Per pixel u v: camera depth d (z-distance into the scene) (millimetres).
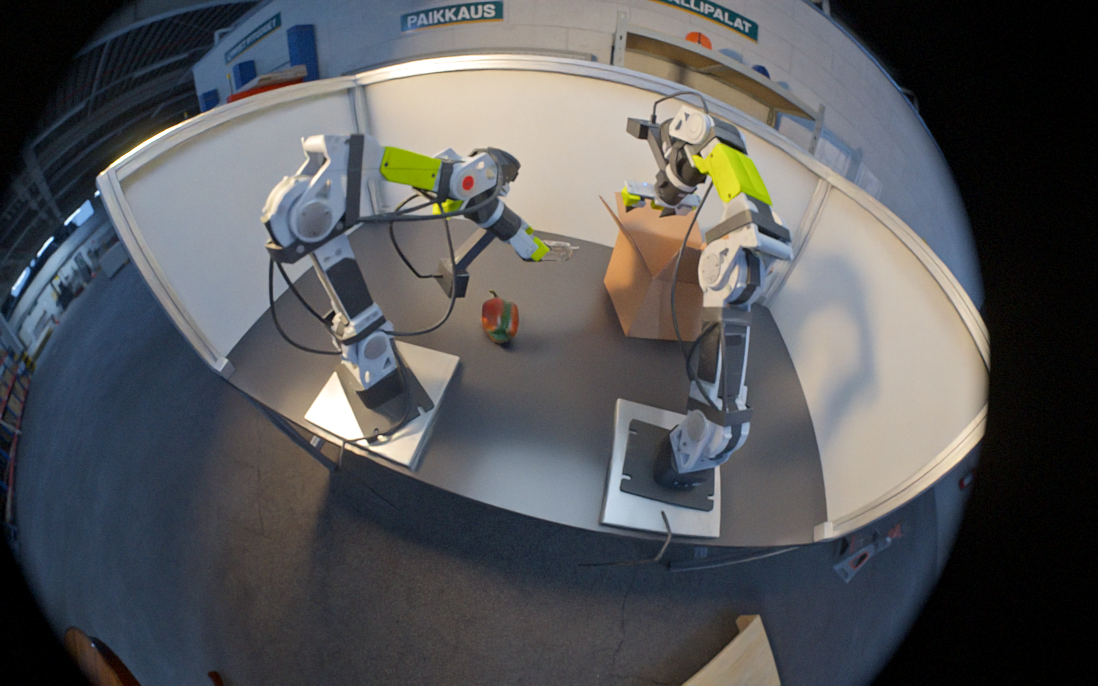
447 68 531
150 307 2082
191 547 758
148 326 1839
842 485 255
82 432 918
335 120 644
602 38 736
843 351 338
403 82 608
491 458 439
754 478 372
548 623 745
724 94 681
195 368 1468
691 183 316
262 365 556
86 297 3512
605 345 584
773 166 415
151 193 252
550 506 389
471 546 946
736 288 244
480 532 981
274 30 781
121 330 1867
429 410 472
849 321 317
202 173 352
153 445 1057
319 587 796
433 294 688
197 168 333
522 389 519
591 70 446
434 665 640
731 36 394
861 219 221
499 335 553
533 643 697
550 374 539
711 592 705
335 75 1156
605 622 722
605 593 798
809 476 340
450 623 755
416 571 879
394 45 980
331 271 281
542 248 430
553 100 568
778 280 613
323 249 262
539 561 903
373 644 675
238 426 1219
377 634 705
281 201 199
